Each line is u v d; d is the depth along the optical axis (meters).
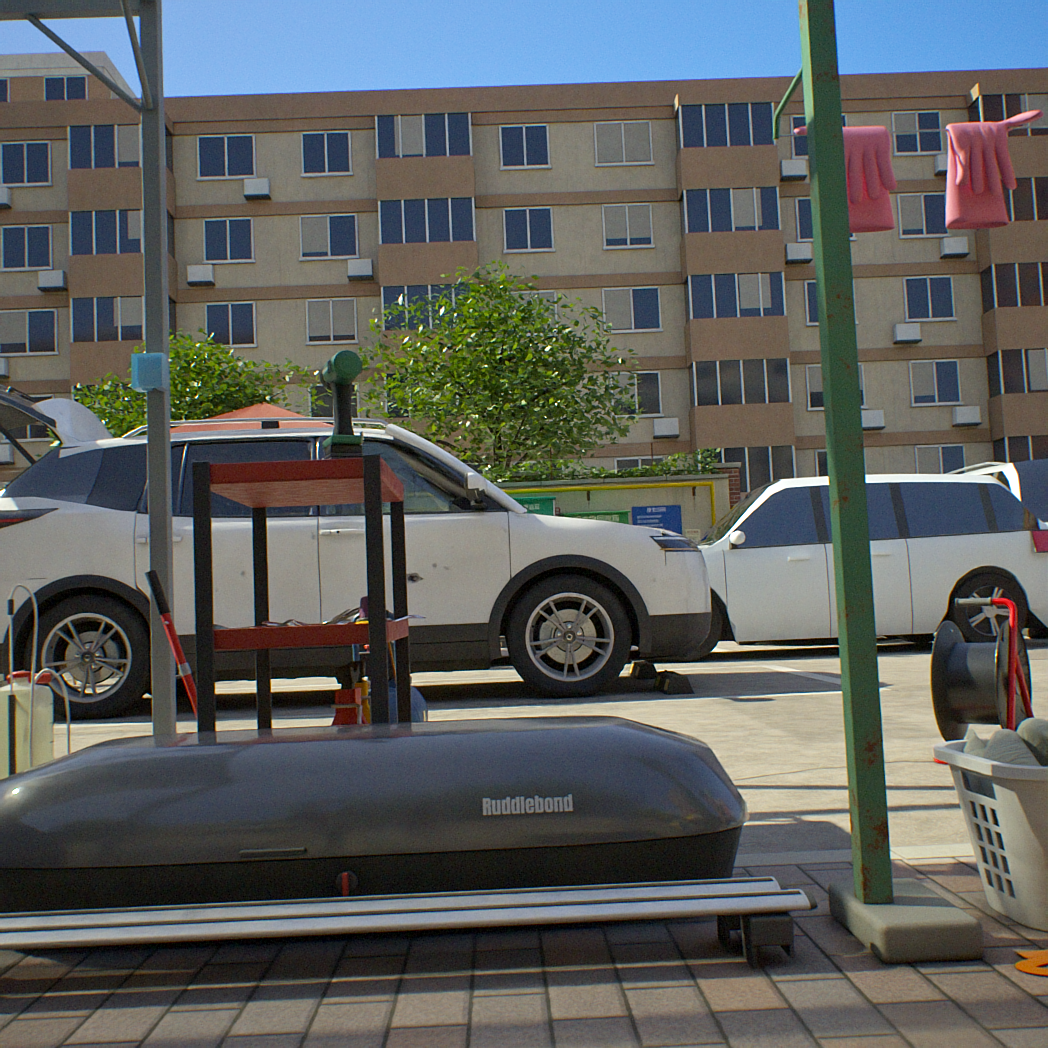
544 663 6.297
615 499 16.256
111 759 1.859
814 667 7.951
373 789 1.780
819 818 2.612
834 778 3.165
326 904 1.671
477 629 6.240
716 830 1.811
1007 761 1.840
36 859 1.758
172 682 3.621
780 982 1.518
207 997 1.557
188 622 6.224
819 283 1.771
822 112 1.766
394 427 6.538
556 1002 1.478
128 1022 1.472
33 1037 1.433
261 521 2.907
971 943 1.569
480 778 1.788
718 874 1.848
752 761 3.558
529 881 1.772
